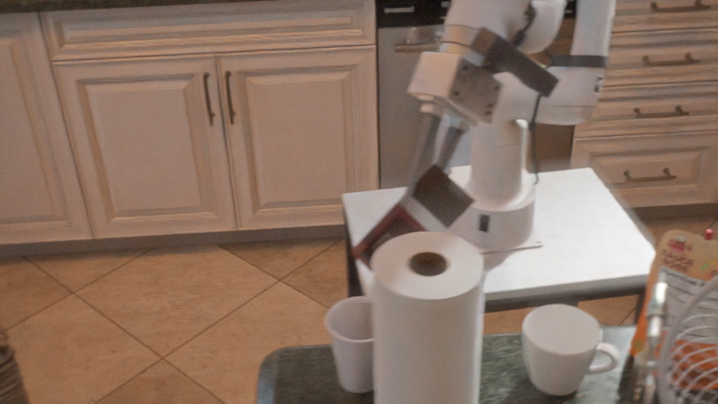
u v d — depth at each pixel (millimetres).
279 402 995
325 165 2610
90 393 2272
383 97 2496
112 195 2632
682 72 2510
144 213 2676
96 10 2307
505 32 956
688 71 2511
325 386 1015
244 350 2396
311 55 2416
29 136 2497
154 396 2255
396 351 839
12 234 2680
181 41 2370
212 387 2277
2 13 2262
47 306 2588
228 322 2500
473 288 803
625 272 1239
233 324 2491
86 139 2513
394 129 2556
